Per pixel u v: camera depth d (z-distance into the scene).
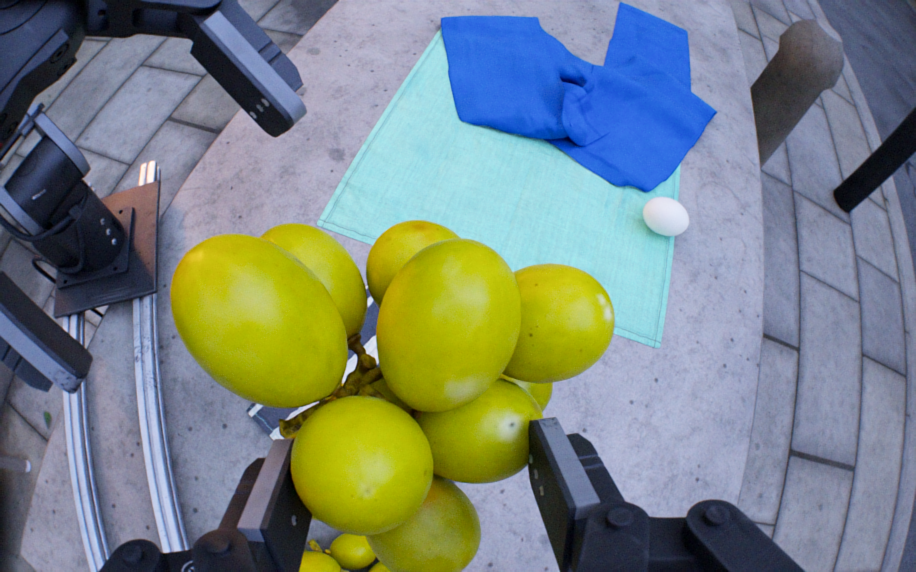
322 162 0.503
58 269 0.380
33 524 0.297
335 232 0.467
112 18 0.088
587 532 0.074
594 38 0.649
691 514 0.073
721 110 0.613
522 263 0.469
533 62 0.579
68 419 0.337
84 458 0.329
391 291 0.104
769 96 1.136
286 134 0.517
